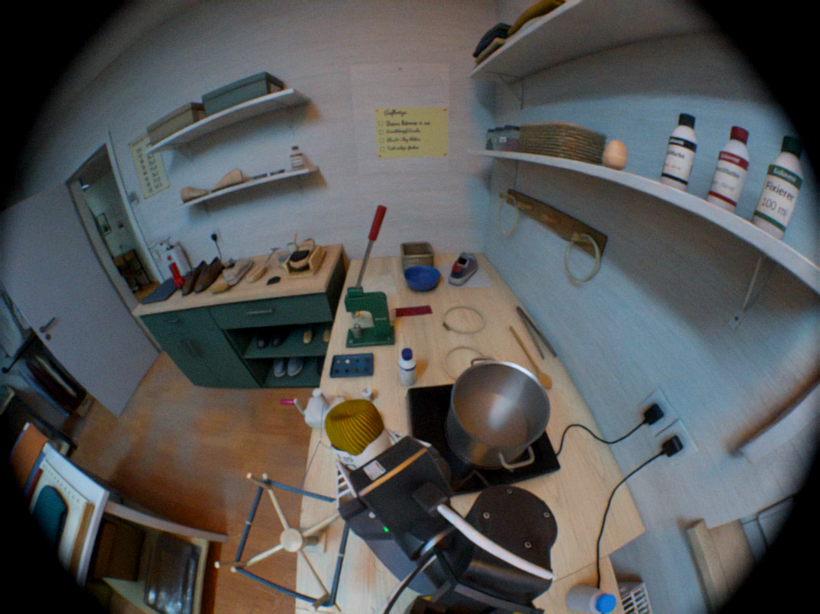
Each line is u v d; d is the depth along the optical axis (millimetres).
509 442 465
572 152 390
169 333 1051
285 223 1193
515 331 837
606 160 311
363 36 627
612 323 493
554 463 414
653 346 363
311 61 675
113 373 1110
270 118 821
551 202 689
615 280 472
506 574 69
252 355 1245
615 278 471
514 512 109
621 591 196
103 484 539
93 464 670
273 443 1192
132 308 1410
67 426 764
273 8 436
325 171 1048
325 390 673
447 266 1270
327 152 987
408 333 865
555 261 727
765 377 108
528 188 811
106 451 806
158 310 902
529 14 259
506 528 97
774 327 99
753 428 112
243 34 489
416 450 108
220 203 1041
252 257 1273
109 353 1094
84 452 694
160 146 598
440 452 466
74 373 709
